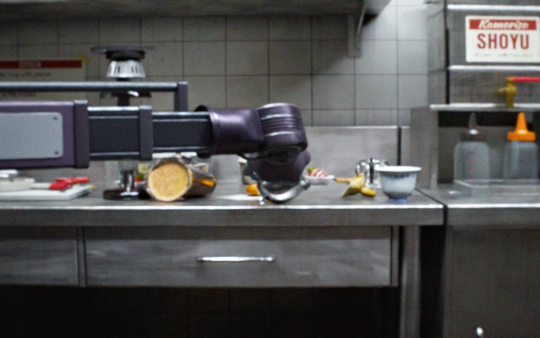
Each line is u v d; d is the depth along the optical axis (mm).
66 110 884
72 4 1632
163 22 1874
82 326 1945
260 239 1323
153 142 945
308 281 1329
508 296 1330
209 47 1878
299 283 1329
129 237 1326
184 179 1380
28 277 1336
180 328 1942
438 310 1378
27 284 1361
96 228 1326
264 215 1308
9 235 1329
